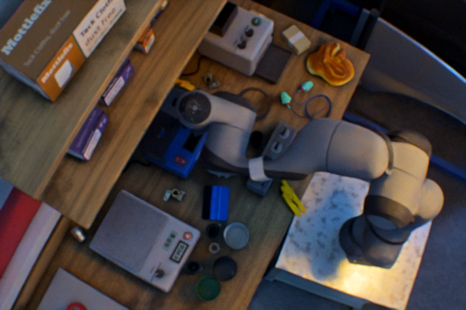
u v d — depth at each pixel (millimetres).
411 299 2246
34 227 1254
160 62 1098
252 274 1426
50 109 766
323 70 1571
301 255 1623
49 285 1409
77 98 771
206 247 1452
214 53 1576
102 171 1026
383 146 947
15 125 759
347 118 2340
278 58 1623
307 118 1566
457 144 2473
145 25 818
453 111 1853
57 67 725
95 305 1391
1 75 787
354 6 2526
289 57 1624
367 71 1975
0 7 781
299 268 1610
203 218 1473
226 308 1398
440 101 1842
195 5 1142
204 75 1601
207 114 1070
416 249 1618
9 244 1195
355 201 1673
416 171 978
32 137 753
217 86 1603
